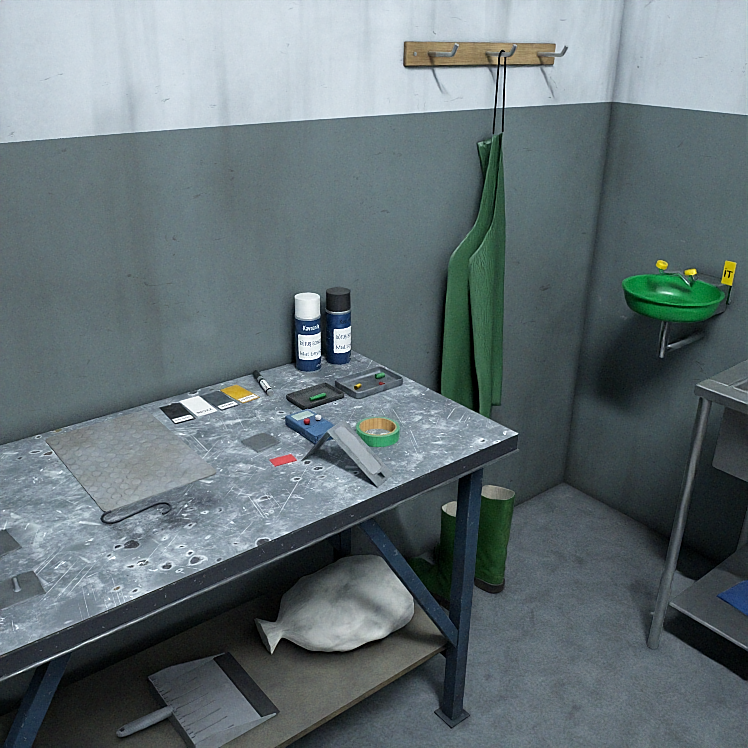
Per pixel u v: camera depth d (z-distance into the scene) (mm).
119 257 1678
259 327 1974
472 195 2303
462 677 2015
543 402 2902
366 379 1964
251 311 1942
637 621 2426
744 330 2412
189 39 1616
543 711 2096
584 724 2056
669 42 2368
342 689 1843
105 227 1636
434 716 2078
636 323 2722
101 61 1519
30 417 1668
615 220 2685
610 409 2905
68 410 1719
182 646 1964
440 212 2243
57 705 1779
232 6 1650
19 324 1588
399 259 2202
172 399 1851
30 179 1509
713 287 2342
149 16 1548
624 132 2571
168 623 2104
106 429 1700
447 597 2457
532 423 2902
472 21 2083
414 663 1925
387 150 2046
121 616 1196
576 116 2485
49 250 1578
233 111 1734
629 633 2377
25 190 1509
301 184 1912
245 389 1906
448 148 2181
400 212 2146
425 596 1792
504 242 2366
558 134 2458
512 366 2706
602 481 3022
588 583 2596
